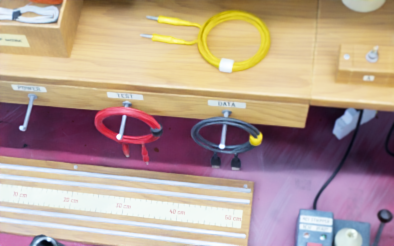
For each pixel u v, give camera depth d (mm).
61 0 1075
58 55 1041
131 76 1016
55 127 1436
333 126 1352
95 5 1076
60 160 1404
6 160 1403
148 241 1293
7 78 1057
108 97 1057
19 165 1394
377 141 1327
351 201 1287
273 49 1001
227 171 1345
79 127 1428
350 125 1310
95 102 1078
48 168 1382
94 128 1422
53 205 1348
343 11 1011
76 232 1320
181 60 1015
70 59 1043
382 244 1248
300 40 1001
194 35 1029
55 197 1355
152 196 1328
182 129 1394
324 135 1347
